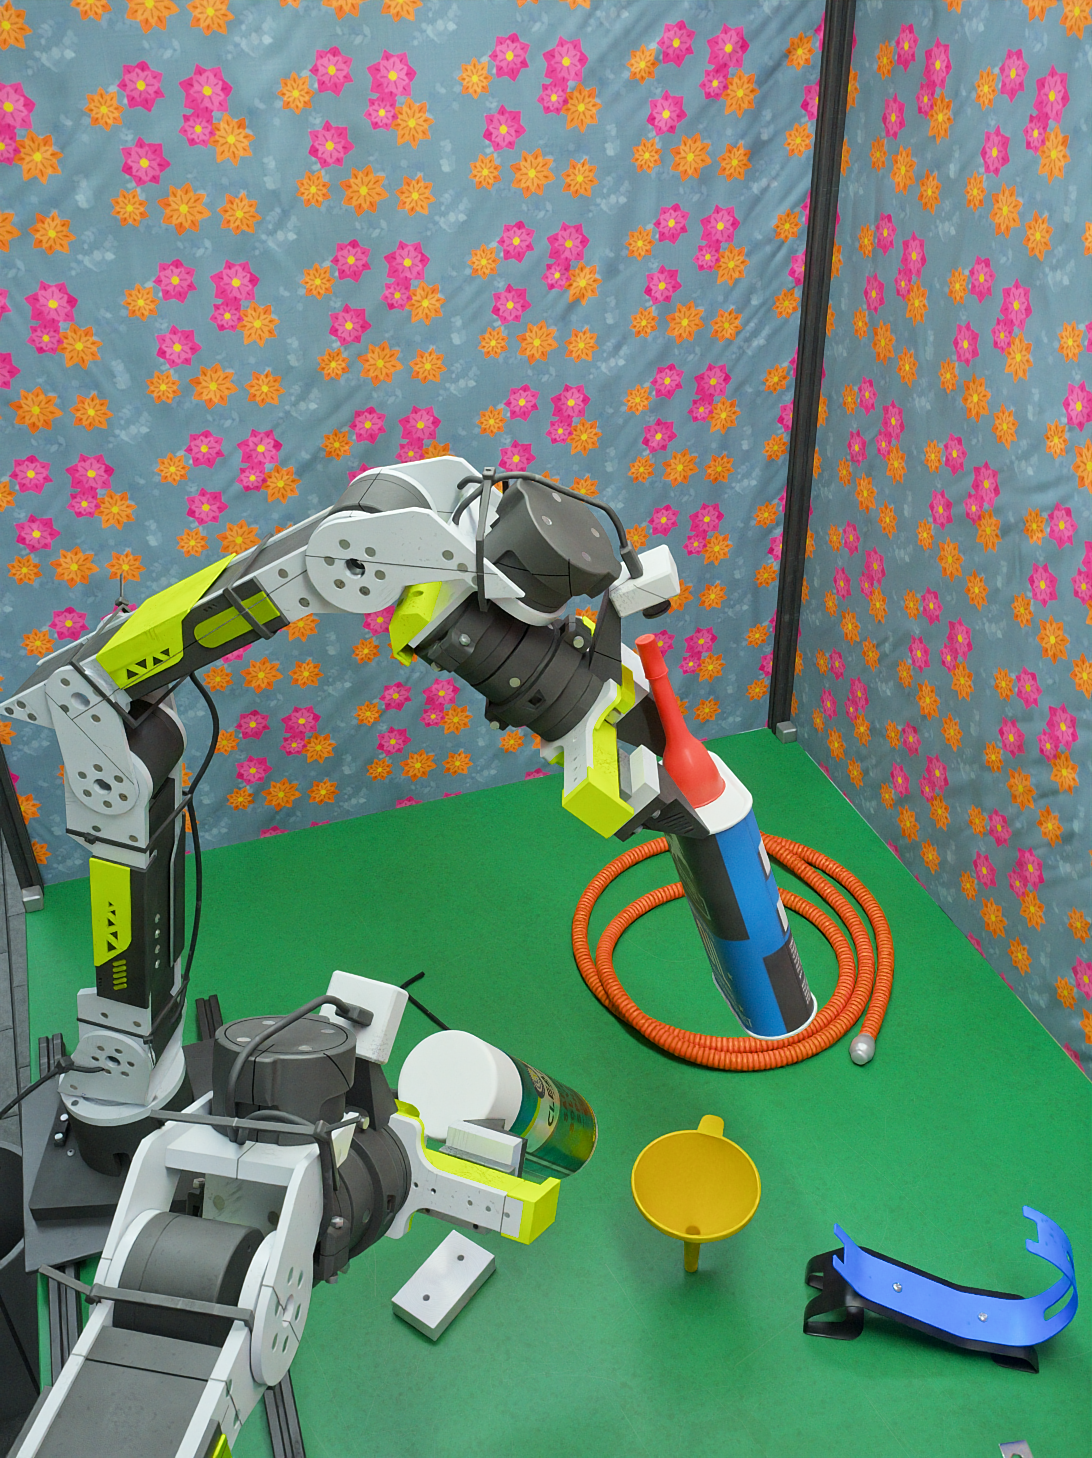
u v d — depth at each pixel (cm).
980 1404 93.9
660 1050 121.0
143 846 87.8
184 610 76.1
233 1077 56.4
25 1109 113.8
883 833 143.8
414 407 126.8
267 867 143.0
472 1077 75.8
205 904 138.5
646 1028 120.0
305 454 125.9
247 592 74.6
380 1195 63.9
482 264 121.8
